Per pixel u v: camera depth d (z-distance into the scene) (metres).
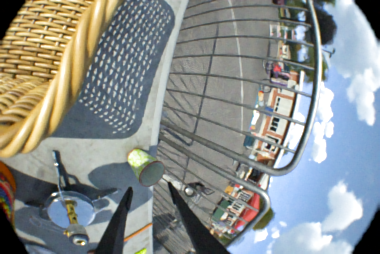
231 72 2.067
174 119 1.314
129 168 0.194
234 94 2.504
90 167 0.134
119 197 0.188
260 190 0.443
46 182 0.073
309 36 12.548
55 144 0.087
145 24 0.129
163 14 0.140
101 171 0.150
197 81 1.403
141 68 0.157
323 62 11.691
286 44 45.262
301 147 0.330
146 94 0.179
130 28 0.117
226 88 2.091
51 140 0.082
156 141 0.229
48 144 0.078
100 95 0.124
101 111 0.132
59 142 0.092
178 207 0.075
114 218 0.054
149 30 0.139
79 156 0.118
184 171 1.866
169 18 0.151
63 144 0.097
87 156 0.128
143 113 0.186
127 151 0.182
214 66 1.577
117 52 0.120
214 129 2.222
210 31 1.258
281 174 0.379
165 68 0.189
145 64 0.159
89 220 0.106
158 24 0.144
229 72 2.001
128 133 0.175
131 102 0.164
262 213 0.421
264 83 0.424
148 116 0.196
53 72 0.064
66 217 0.074
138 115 0.180
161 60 0.177
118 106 0.150
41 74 0.051
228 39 1.642
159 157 1.315
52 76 0.064
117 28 0.104
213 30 1.293
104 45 0.103
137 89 0.164
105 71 0.119
